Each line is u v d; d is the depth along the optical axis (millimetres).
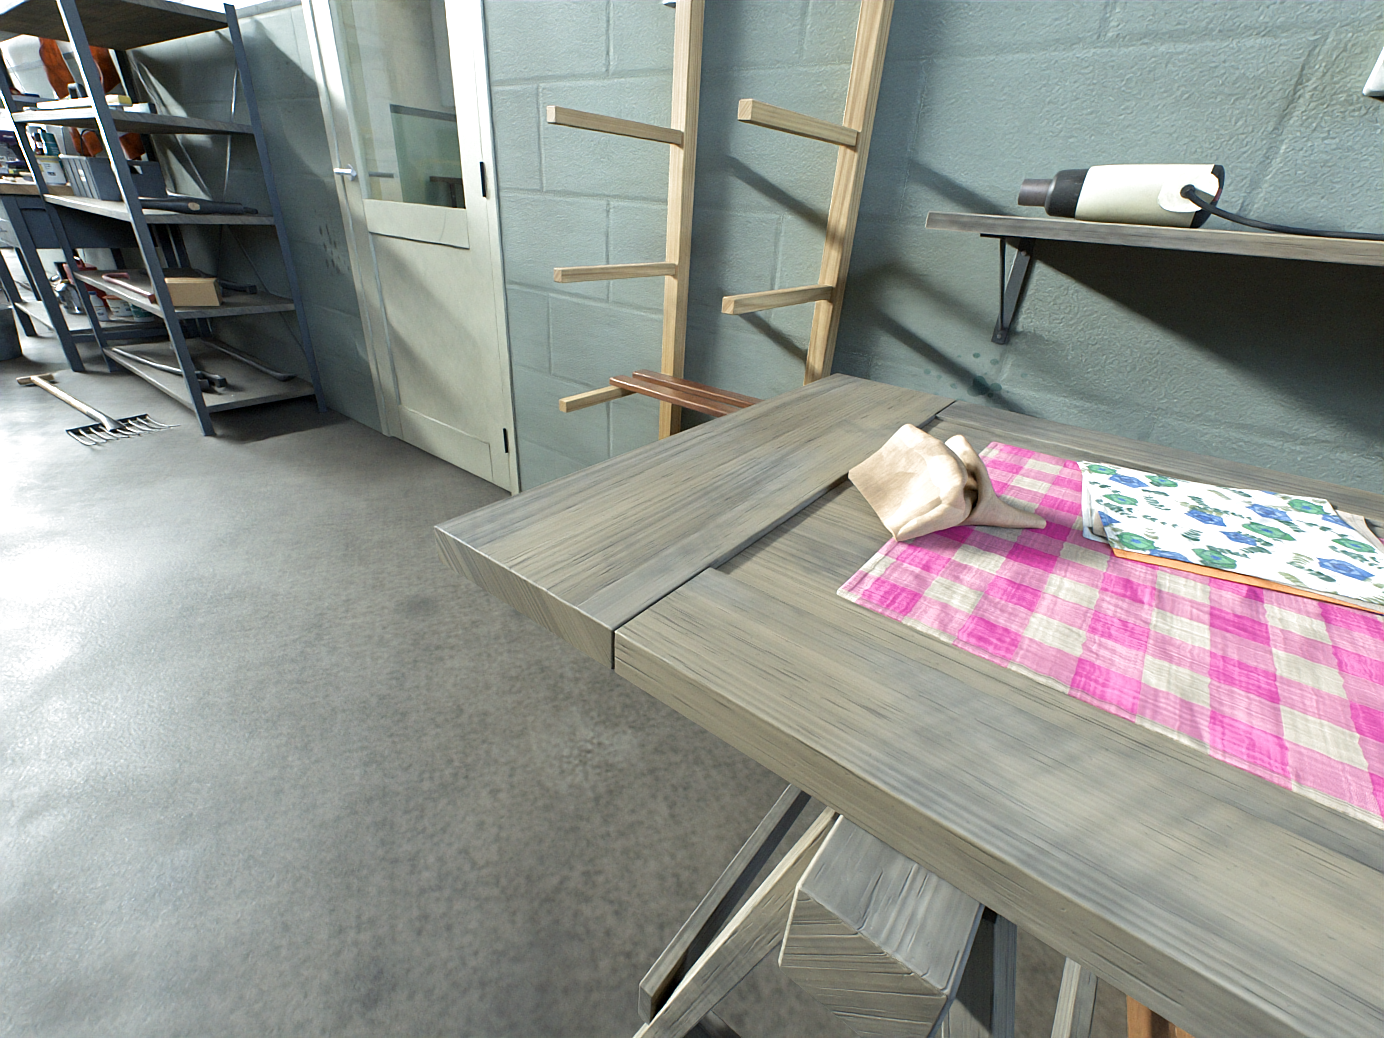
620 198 1501
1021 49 945
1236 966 219
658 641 358
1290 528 554
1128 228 714
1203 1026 222
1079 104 926
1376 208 786
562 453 1985
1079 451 715
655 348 1596
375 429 2750
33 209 2959
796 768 308
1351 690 364
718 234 1371
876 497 533
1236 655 387
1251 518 568
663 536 469
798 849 376
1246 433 939
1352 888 248
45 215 2996
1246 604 442
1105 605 430
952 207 1075
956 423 789
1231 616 427
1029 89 956
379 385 2577
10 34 3782
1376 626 427
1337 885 248
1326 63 771
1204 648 392
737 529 486
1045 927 249
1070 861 251
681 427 1635
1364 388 847
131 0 2011
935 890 271
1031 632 396
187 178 3069
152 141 3099
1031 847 255
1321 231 651
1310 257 635
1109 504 576
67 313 3526
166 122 2171
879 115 1095
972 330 1123
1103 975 241
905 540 497
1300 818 283
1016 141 988
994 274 1071
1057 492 605
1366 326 826
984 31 965
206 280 2511
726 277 1397
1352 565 498
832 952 269
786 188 1242
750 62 1200
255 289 2764
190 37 2549
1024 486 614
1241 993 211
